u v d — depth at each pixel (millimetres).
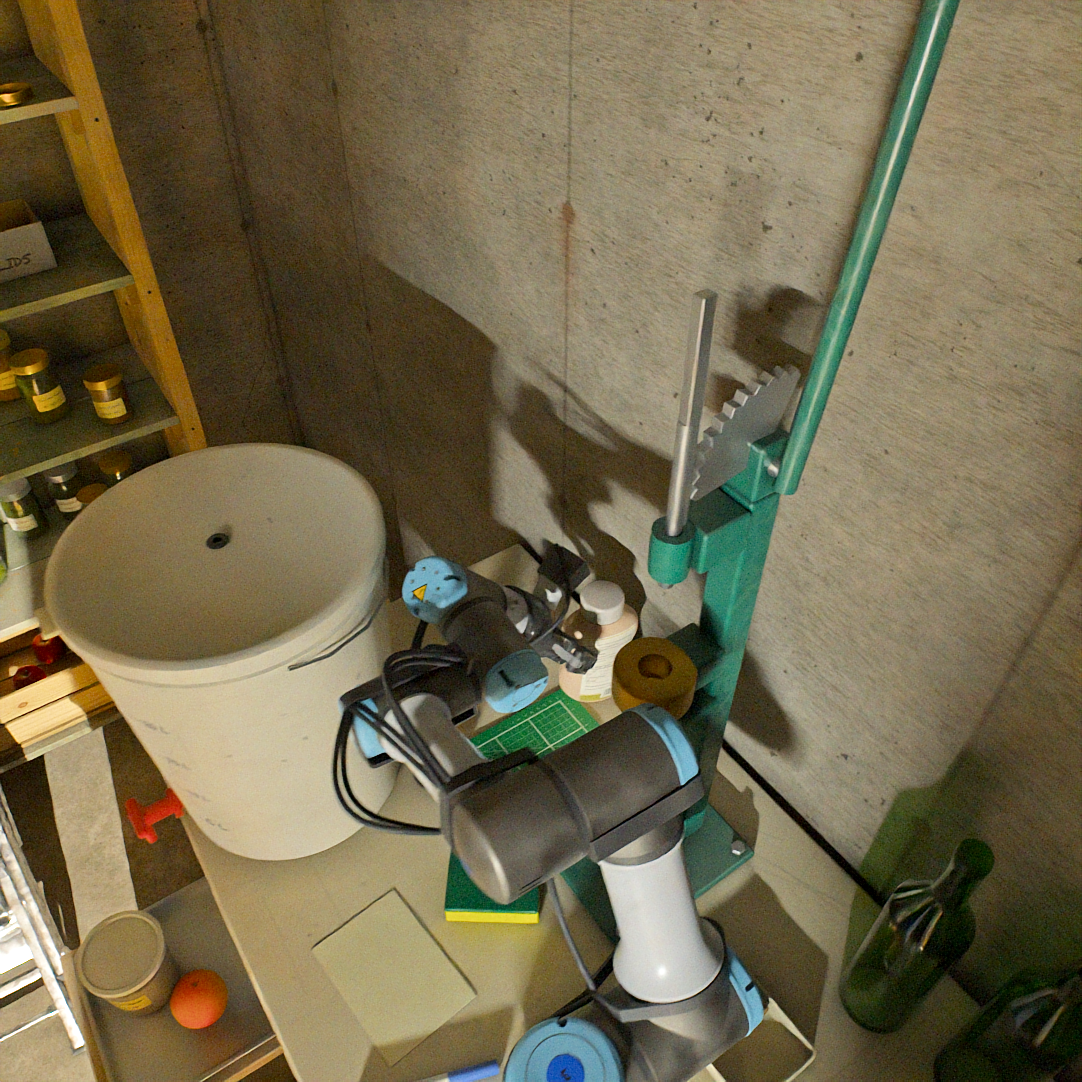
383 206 1334
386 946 908
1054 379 563
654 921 648
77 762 2091
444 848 992
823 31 601
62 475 1910
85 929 1787
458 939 915
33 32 1452
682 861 654
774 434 626
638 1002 674
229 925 925
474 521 1531
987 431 621
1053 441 581
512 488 1345
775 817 1019
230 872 969
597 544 1186
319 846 976
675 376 901
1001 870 779
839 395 726
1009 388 593
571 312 1016
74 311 1829
